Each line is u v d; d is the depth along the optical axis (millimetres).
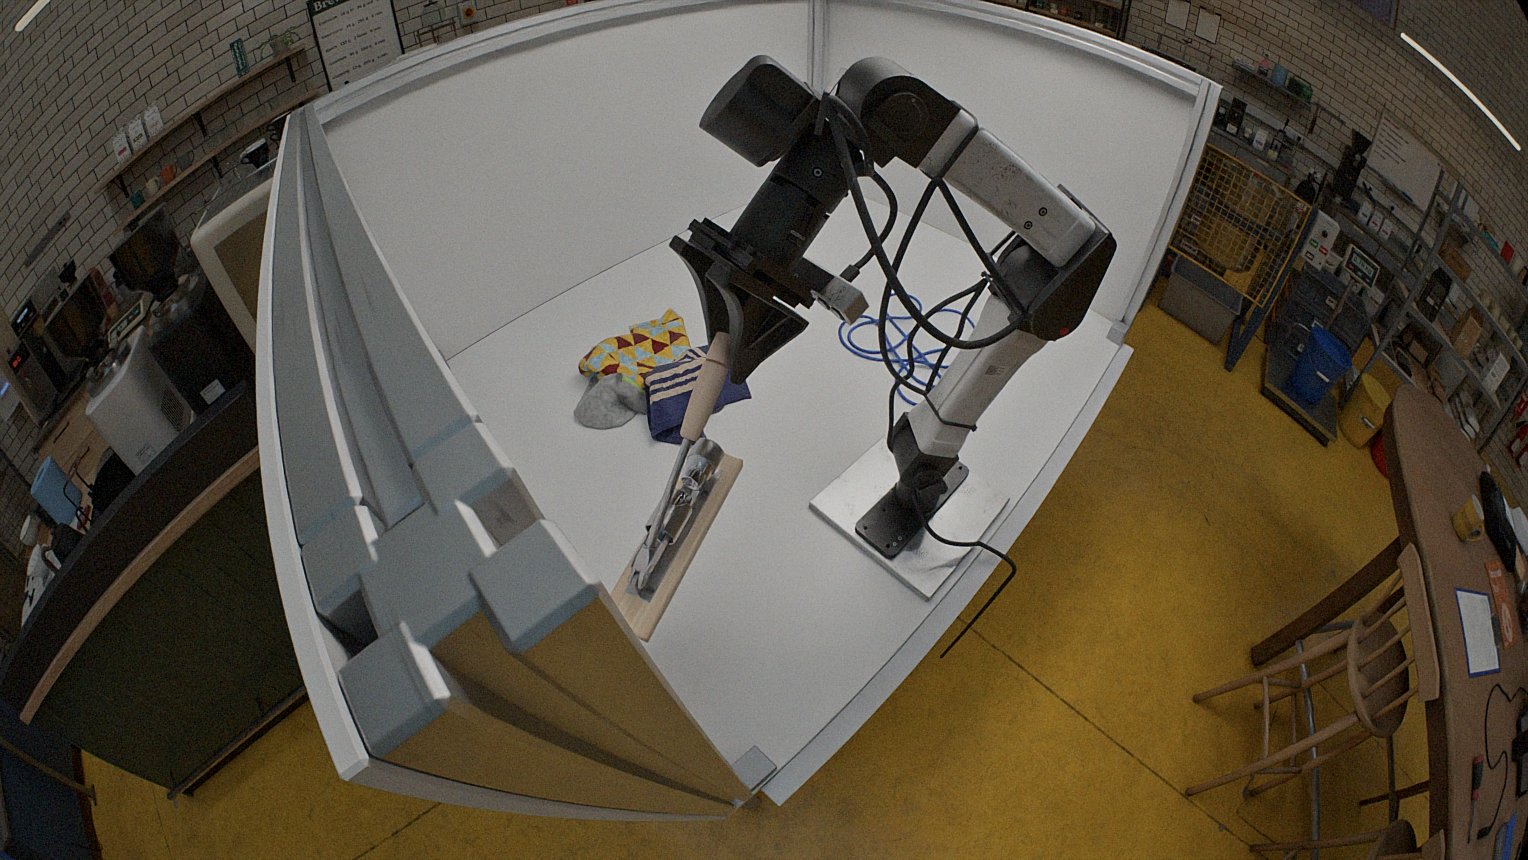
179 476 706
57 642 402
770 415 884
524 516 82
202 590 847
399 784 52
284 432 81
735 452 836
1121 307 977
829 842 1141
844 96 349
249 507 906
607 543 736
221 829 865
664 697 103
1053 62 806
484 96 752
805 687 602
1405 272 1946
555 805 99
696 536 481
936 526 726
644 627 427
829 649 633
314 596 60
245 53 1441
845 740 560
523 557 65
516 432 873
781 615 664
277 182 215
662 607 440
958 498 754
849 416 878
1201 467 1860
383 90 590
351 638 66
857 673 611
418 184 762
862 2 1014
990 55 896
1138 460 1903
